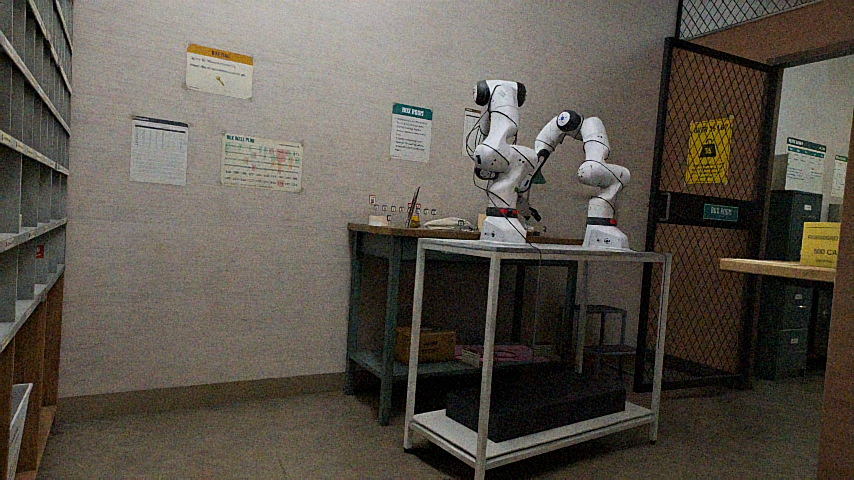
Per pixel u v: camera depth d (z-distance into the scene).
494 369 2.731
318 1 2.677
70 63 2.171
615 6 3.696
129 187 2.328
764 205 3.436
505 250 1.806
